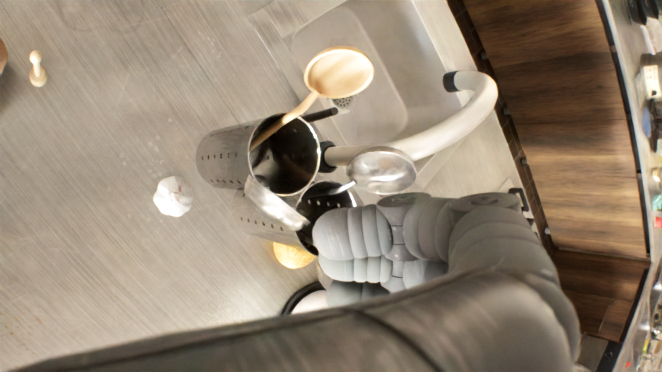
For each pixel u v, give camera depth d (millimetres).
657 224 2243
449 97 890
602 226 2547
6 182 403
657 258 2408
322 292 658
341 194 498
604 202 2416
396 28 849
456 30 870
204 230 560
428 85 903
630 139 2024
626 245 2490
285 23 615
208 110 554
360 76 374
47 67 422
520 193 981
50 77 426
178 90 526
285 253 609
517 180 1046
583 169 2381
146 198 509
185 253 544
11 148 404
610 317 2291
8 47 391
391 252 91
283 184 486
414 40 843
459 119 435
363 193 724
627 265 2505
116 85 477
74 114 448
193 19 530
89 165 463
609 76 1884
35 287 426
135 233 502
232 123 577
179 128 531
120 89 480
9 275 406
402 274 107
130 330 499
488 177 960
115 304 487
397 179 461
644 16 1885
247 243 600
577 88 2065
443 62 841
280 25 610
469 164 911
